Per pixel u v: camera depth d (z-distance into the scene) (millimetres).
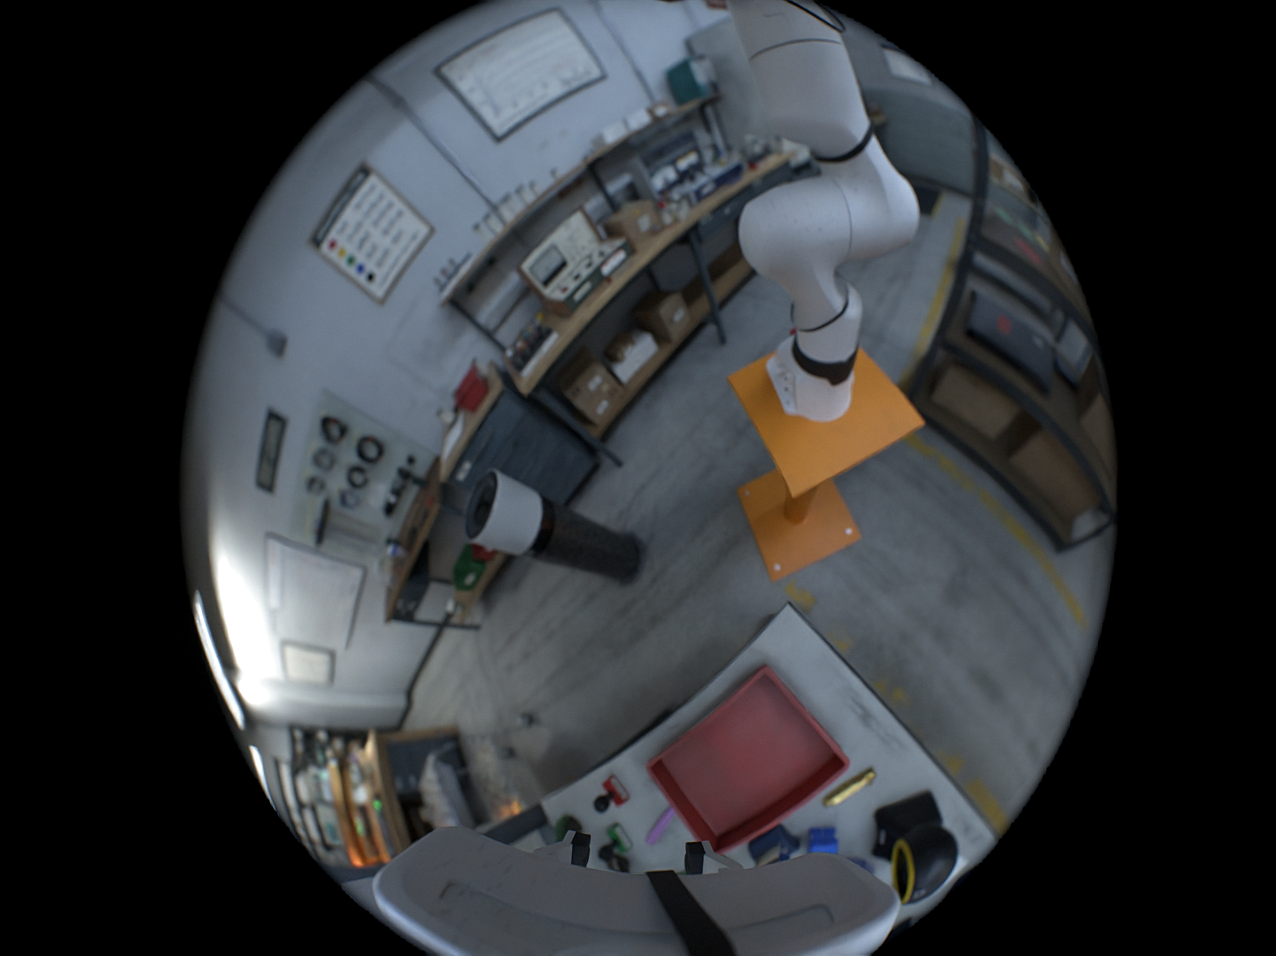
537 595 1781
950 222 947
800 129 114
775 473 1253
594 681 1334
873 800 160
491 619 1965
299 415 710
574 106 720
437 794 656
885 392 396
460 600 1921
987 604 533
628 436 1874
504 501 721
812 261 214
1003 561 528
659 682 1172
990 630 489
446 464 1152
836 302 254
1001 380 412
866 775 179
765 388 541
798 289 261
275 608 795
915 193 1224
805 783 212
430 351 1156
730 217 1104
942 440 841
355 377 903
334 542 1140
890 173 109
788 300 1603
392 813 702
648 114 814
